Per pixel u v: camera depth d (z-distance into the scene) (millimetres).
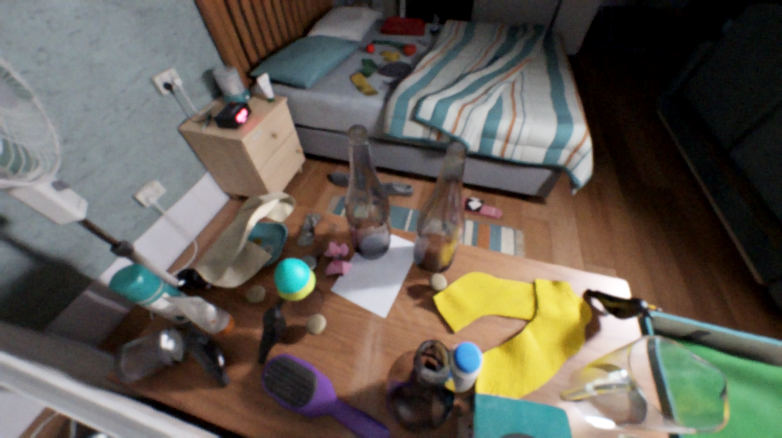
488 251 624
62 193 761
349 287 571
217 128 1393
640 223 1675
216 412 440
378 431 409
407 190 1798
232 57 1558
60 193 755
